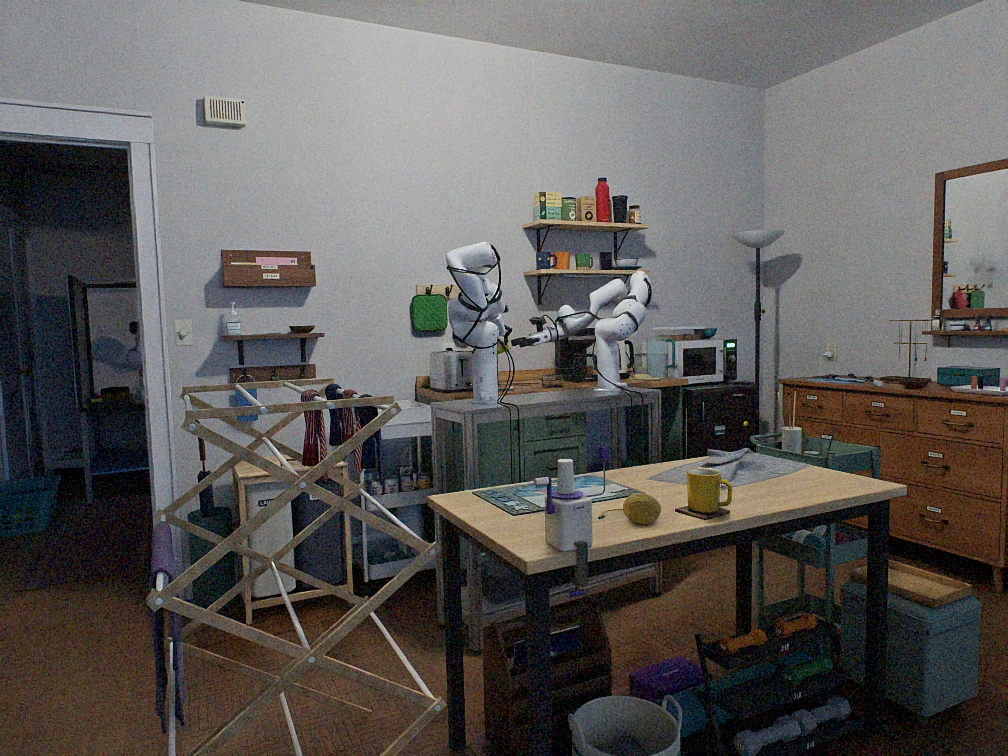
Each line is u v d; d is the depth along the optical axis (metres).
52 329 5.922
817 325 4.172
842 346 4.025
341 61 3.250
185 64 2.963
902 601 2.031
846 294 3.980
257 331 3.163
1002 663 2.350
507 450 3.204
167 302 2.992
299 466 2.898
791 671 1.938
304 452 1.502
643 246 4.088
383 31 3.328
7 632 2.800
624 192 4.003
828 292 4.089
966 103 3.326
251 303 3.144
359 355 3.379
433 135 3.473
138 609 2.997
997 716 2.045
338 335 3.328
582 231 3.895
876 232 3.789
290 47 3.146
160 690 1.397
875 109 3.751
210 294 3.066
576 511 1.437
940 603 1.976
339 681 2.347
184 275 3.015
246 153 3.094
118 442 6.198
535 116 3.718
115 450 6.182
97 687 2.348
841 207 3.976
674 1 3.155
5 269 4.987
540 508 1.756
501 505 1.794
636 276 3.015
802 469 2.138
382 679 1.470
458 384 3.196
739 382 3.853
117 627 2.820
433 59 3.447
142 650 2.612
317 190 3.240
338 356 3.334
